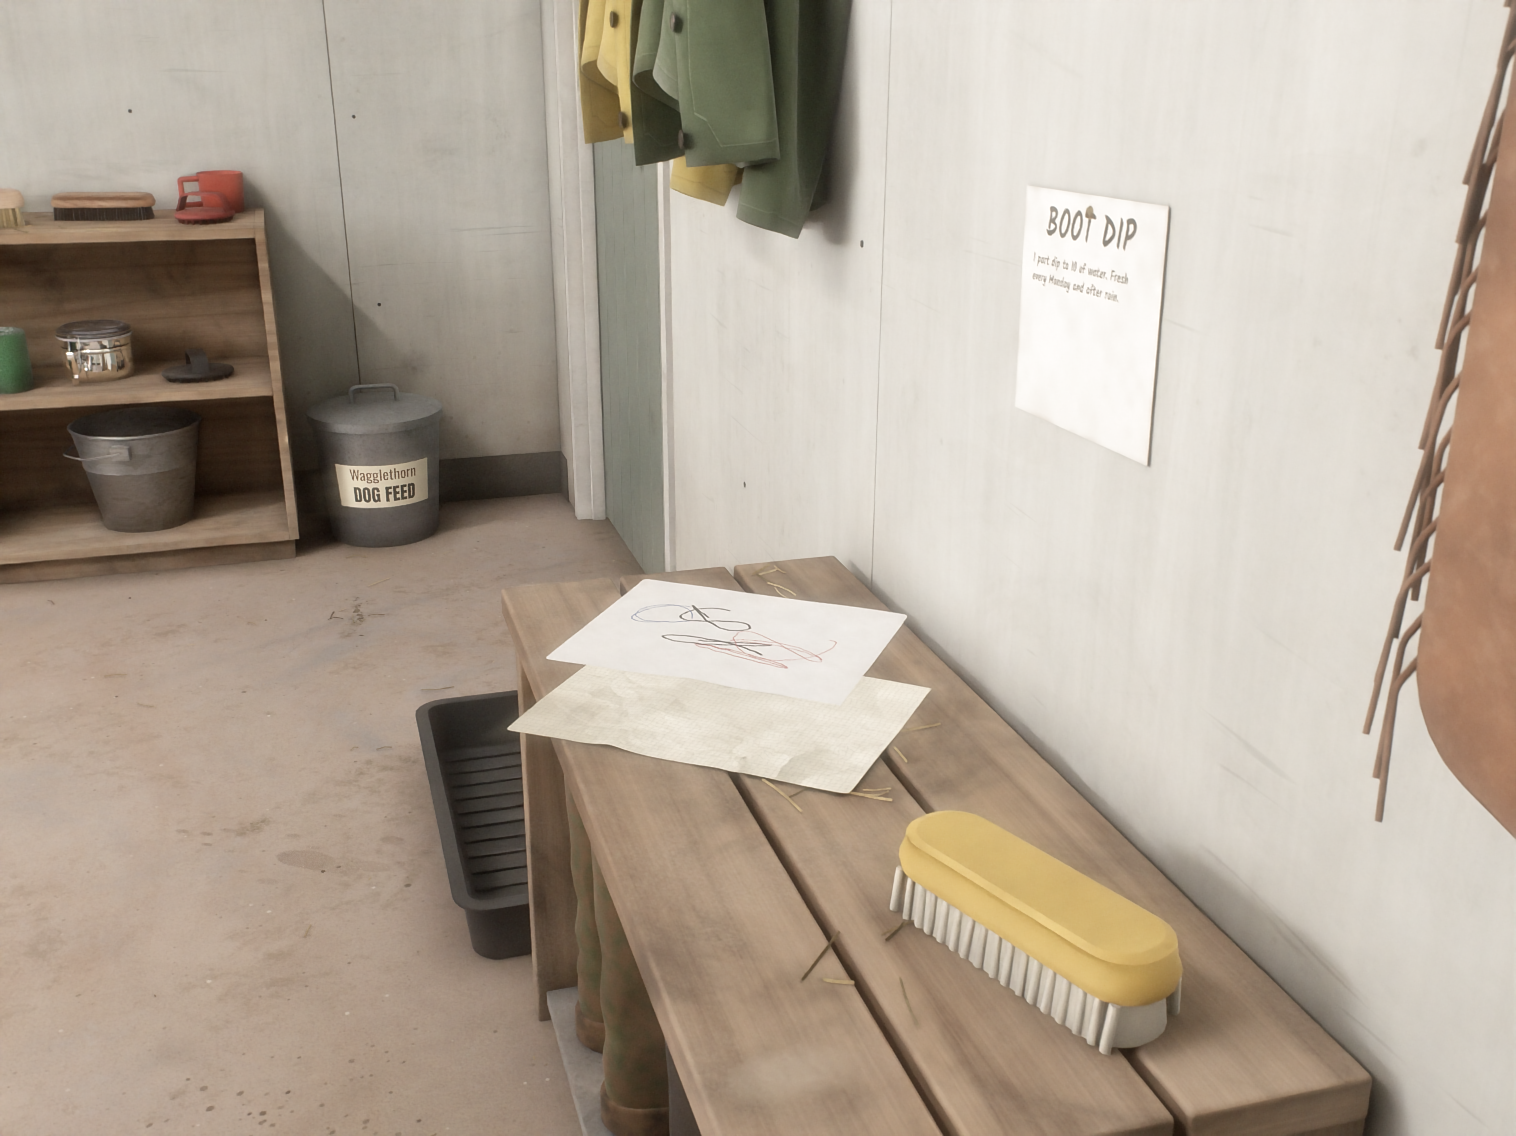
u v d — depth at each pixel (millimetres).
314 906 1881
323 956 1783
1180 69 943
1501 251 581
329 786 2170
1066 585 1152
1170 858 1046
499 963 1769
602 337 3149
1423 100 748
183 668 2556
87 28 2908
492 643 2660
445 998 1707
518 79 3160
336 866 1968
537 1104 1544
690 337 2196
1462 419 607
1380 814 703
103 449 2913
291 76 3035
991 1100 810
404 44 3075
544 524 3276
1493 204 583
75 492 3164
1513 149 572
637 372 2850
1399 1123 843
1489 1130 776
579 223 3089
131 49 2940
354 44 3048
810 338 1676
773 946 940
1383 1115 855
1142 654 1054
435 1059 1609
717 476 2126
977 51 1210
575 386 3202
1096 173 1051
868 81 1438
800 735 1208
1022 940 881
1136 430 1028
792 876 1043
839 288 1570
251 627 2725
